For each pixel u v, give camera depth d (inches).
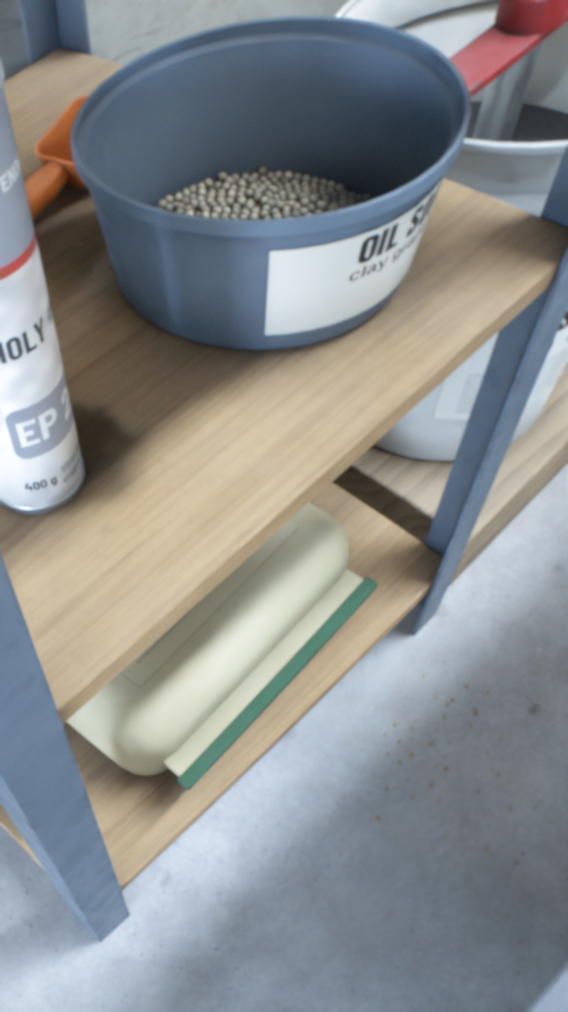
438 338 17.48
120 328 19.54
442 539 30.24
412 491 32.59
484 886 29.58
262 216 19.48
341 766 32.57
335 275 15.92
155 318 18.88
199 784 29.58
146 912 32.11
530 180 20.86
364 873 30.81
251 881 31.67
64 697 16.02
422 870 30.35
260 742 29.67
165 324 18.77
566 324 26.06
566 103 26.25
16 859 34.05
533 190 21.11
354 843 31.32
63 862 21.91
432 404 29.94
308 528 27.84
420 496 32.42
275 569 27.54
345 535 28.17
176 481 17.39
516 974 28.15
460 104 15.23
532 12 20.78
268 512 16.63
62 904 32.94
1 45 25.69
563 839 29.50
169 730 26.85
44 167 21.04
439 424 30.77
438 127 16.00
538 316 20.39
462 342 17.31
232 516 16.77
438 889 29.95
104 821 29.83
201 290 16.92
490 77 21.00
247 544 16.60
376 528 31.91
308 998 29.58
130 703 26.85
